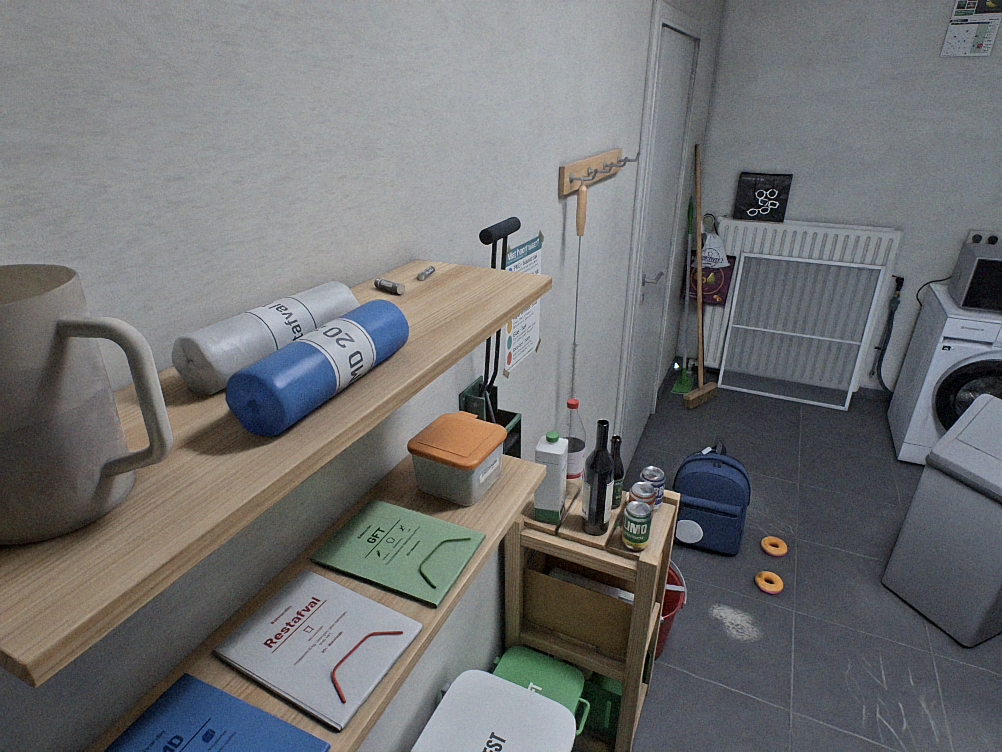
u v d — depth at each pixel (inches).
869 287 134.56
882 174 129.25
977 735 72.01
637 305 98.89
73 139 18.73
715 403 147.93
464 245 43.25
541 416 67.03
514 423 48.44
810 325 142.13
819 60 125.95
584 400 83.33
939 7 114.61
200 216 23.29
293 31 25.73
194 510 15.27
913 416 119.27
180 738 22.93
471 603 57.93
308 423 19.21
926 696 76.65
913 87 121.10
